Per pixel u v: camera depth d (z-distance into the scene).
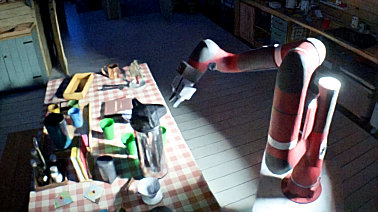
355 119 2.734
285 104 0.846
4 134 2.356
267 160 0.974
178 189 1.141
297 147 0.997
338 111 2.885
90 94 1.839
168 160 1.307
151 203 1.051
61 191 1.061
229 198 1.903
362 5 3.025
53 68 3.792
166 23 5.708
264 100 3.127
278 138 0.896
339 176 1.267
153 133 1.086
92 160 1.260
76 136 1.190
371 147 2.316
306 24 3.242
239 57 1.137
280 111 0.862
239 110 2.954
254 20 4.389
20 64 2.993
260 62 1.055
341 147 2.358
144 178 1.191
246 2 4.522
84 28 5.493
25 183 1.374
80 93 1.753
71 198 1.029
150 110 1.080
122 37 4.972
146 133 1.070
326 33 2.961
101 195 1.072
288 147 0.905
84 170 1.109
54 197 1.023
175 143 1.425
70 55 4.230
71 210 0.976
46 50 3.611
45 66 3.476
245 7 4.622
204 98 3.168
